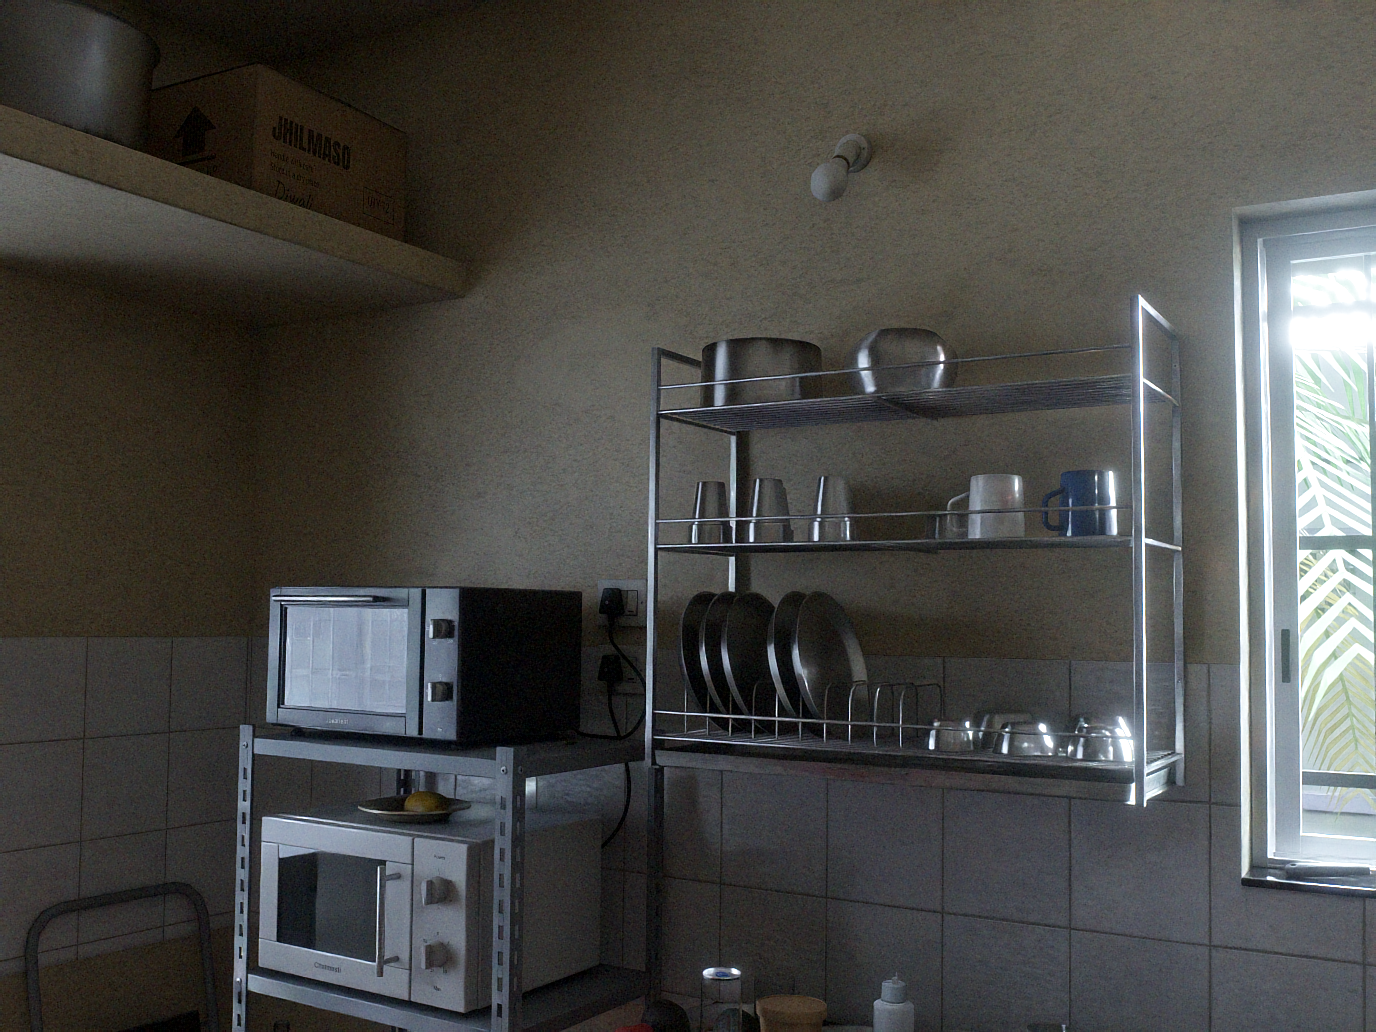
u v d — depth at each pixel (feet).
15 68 6.299
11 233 7.314
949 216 7.031
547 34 8.559
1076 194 6.680
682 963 7.556
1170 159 6.445
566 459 8.245
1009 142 6.883
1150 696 6.315
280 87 7.621
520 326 8.509
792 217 7.526
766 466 7.507
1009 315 6.823
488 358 8.630
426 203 9.014
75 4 6.421
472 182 8.808
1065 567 6.587
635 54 8.179
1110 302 6.556
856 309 7.280
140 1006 8.754
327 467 9.339
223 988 9.340
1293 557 6.479
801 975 7.165
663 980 7.614
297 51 9.672
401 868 6.799
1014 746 5.895
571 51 8.446
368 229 8.267
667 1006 6.437
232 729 9.466
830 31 7.477
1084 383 5.834
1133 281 6.503
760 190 7.648
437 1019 6.587
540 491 8.335
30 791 8.120
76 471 8.475
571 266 8.327
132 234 7.330
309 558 9.372
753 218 7.660
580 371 8.234
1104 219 6.597
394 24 9.216
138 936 8.744
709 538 6.809
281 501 9.562
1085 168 6.664
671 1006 6.446
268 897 7.296
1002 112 6.913
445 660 6.859
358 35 9.397
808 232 7.466
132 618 8.804
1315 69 6.118
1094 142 6.648
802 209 7.496
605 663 7.818
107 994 8.545
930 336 6.438
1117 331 6.528
